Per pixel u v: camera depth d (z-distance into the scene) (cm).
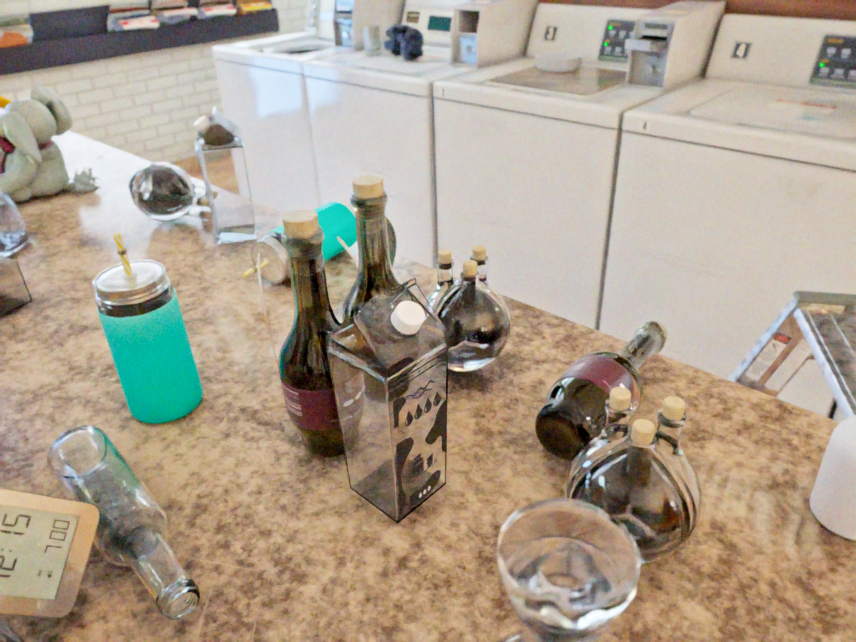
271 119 290.4
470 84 215.2
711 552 57.9
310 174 287.4
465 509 63.0
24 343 90.9
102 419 76.2
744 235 171.7
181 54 405.6
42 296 102.4
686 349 197.1
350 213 109.0
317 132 270.2
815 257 162.2
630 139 182.2
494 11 235.2
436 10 277.4
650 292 197.4
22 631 53.4
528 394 77.7
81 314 97.2
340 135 261.3
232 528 61.9
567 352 84.9
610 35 232.2
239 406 77.5
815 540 58.6
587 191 197.9
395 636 52.0
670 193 180.7
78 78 367.9
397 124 237.8
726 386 77.9
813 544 58.3
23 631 53.4
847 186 151.4
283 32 453.2
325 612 54.0
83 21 358.3
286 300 98.9
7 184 132.4
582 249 207.6
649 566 56.9
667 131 174.2
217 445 71.8
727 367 190.3
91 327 93.9
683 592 54.6
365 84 240.3
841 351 108.4
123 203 135.9
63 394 80.6
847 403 97.2
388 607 54.3
